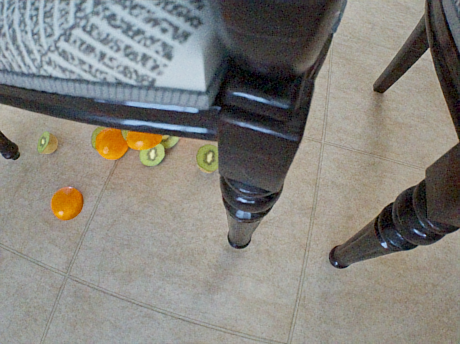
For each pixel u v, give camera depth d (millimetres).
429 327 453
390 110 676
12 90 191
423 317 462
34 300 466
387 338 448
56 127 639
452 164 204
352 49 775
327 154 614
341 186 581
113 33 130
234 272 503
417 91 711
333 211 556
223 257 515
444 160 216
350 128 647
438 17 250
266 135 168
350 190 577
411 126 656
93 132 575
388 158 613
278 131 165
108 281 490
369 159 611
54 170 588
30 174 582
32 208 547
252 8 82
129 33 129
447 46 226
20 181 574
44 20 128
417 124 659
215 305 477
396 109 678
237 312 473
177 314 469
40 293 473
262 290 490
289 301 481
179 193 569
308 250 522
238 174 226
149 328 457
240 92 153
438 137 644
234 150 196
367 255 374
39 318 453
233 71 157
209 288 490
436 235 250
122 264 505
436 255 514
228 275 501
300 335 455
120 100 169
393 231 298
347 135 638
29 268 492
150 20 125
